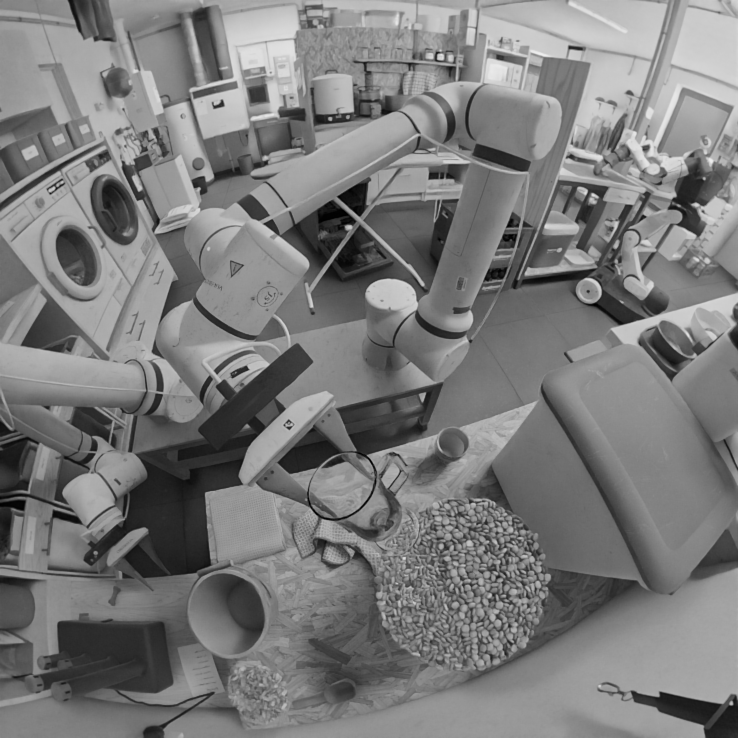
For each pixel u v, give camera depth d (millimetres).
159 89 2596
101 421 1232
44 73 877
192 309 310
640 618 344
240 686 368
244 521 633
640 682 198
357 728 345
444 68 2085
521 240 1596
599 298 1823
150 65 2262
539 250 1770
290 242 2407
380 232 2458
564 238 1710
